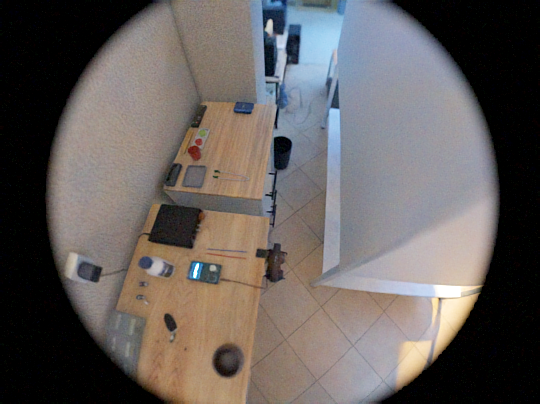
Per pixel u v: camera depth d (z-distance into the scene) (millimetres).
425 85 295
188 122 1073
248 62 946
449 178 232
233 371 507
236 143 973
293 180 1723
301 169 1776
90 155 514
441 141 253
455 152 223
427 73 288
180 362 544
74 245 479
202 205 967
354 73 796
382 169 446
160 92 797
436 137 264
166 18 718
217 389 511
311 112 2128
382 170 445
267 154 938
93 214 546
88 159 509
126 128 643
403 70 374
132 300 627
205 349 564
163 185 912
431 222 258
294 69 2543
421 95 307
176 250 711
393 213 371
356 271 586
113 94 560
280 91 1631
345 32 1072
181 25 801
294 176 1742
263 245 717
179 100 952
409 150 338
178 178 881
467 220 224
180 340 574
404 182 345
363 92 650
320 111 2136
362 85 668
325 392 1028
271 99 1859
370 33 602
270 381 1067
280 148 1760
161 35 721
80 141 472
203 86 1091
